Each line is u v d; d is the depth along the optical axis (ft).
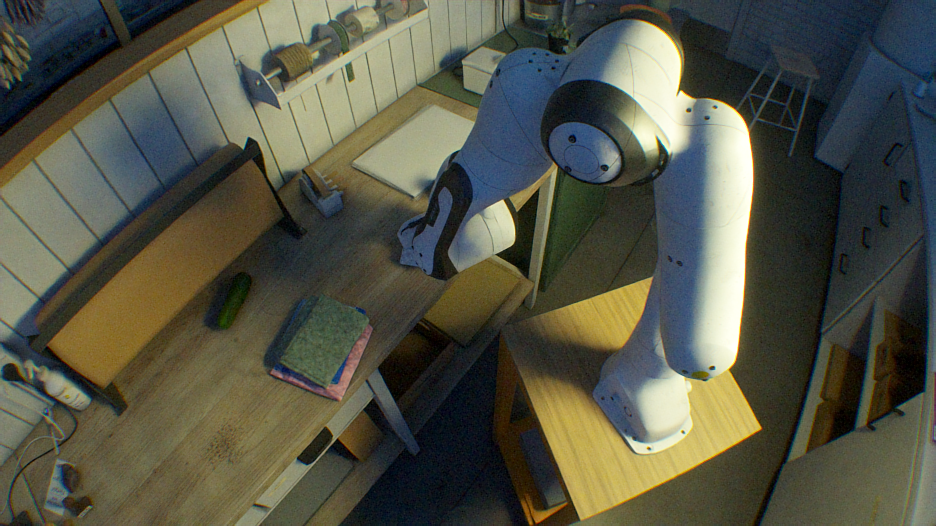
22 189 2.131
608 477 2.483
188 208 2.783
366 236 3.763
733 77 10.391
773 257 6.959
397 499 5.169
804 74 7.039
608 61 1.191
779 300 6.456
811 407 5.038
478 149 1.771
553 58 1.460
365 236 3.764
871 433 3.130
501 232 2.422
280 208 3.677
